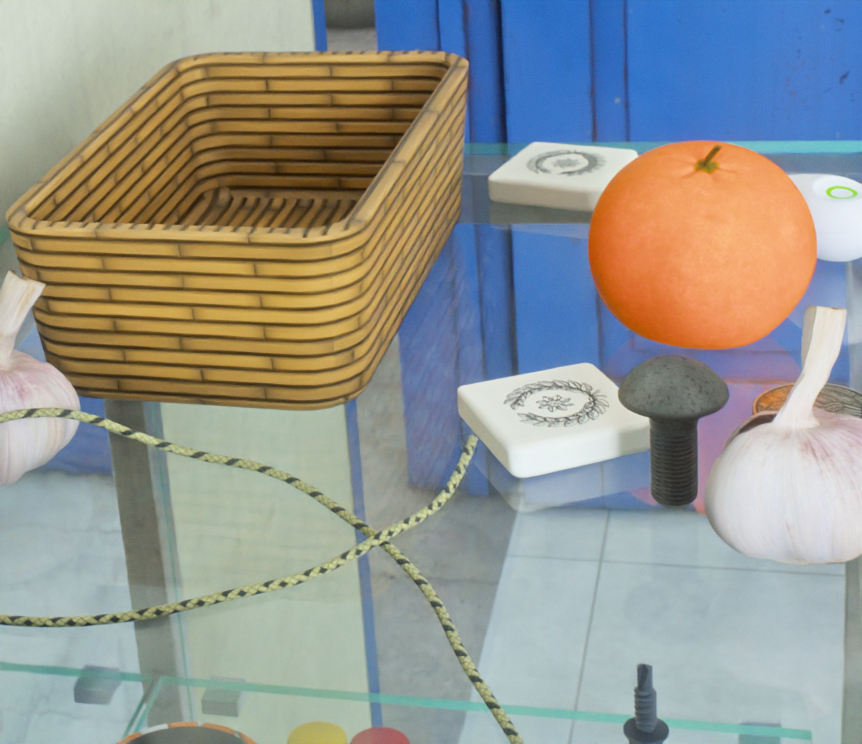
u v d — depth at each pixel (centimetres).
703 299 64.5
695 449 57.5
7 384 63.0
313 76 81.6
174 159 81.4
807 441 53.3
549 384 64.0
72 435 64.8
